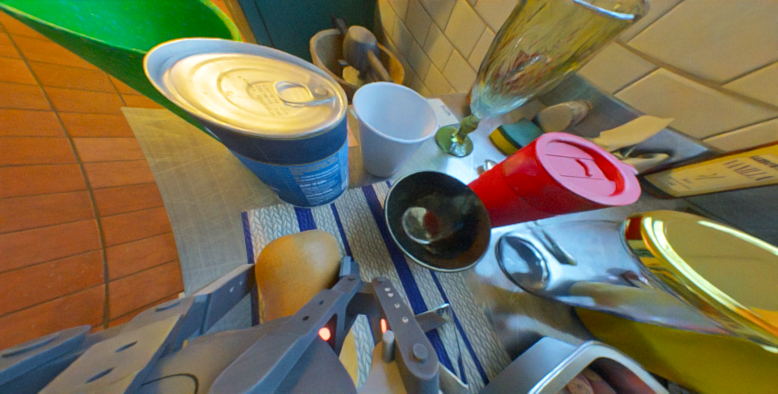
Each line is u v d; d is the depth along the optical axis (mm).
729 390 165
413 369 56
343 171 166
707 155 355
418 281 184
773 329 113
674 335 174
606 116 401
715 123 351
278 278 112
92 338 81
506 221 193
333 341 80
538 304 214
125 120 1044
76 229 827
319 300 78
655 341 180
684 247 130
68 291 758
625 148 364
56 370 75
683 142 362
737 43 329
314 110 113
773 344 113
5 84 1009
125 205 883
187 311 82
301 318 68
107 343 66
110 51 109
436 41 650
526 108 435
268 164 114
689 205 378
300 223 179
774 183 339
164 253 833
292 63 130
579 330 214
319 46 576
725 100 342
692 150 360
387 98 192
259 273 116
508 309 202
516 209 170
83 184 893
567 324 213
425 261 162
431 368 56
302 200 168
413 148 172
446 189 214
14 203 837
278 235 170
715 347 163
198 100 95
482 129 355
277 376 51
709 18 335
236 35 133
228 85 105
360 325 156
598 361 181
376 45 538
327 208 194
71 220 836
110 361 60
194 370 59
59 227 824
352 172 229
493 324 190
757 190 347
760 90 329
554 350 174
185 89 96
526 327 199
